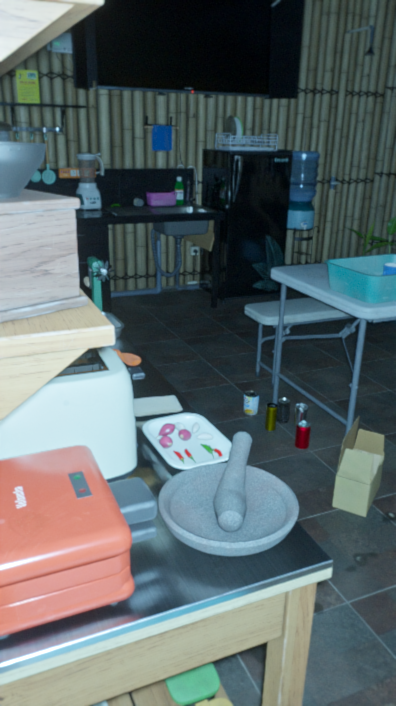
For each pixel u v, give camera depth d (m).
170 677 1.124
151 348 3.773
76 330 0.522
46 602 0.638
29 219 0.529
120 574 0.669
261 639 0.809
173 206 4.683
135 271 5.010
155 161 4.749
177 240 4.602
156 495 0.909
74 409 0.859
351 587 1.819
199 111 4.727
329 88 5.110
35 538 0.638
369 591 1.805
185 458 1.007
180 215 4.253
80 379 0.858
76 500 0.704
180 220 4.267
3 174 0.516
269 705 0.896
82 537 0.643
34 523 0.662
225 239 4.540
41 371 0.530
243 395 3.130
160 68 4.315
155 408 1.161
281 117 5.030
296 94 4.710
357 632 1.655
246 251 4.618
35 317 0.552
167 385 1.303
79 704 0.711
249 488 0.884
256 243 4.630
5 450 0.841
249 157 4.351
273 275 2.697
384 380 3.364
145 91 4.334
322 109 5.167
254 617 0.786
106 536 0.649
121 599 0.682
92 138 4.464
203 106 4.715
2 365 0.513
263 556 0.784
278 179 4.511
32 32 0.434
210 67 4.461
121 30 4.131
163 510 0.792
